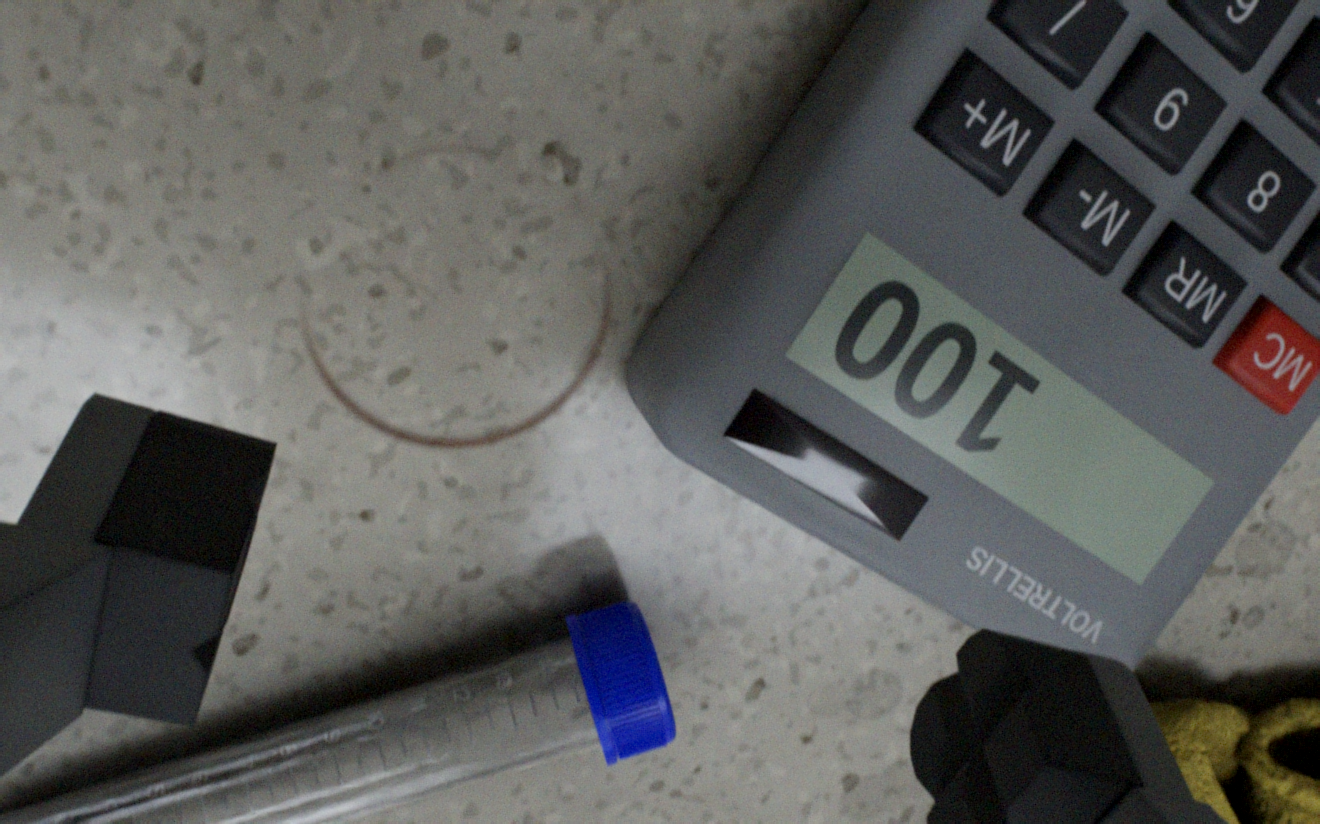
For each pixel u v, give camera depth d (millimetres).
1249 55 171
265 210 164
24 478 169
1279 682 239
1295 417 195
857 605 209
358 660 190
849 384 172
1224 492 196
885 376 173
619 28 167
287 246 166
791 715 214
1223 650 233
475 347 178
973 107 162
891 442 177
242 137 160
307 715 191
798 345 168
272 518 179
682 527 196
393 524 184
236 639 184
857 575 207
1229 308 183
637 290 180
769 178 170
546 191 172
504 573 191
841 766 220
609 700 178
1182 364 186
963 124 162
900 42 160
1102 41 164
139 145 158
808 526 178
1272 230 180
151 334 166
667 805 214
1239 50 170
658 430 168
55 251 160
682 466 192
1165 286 178
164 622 88
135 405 95
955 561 186
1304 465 222
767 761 216
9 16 149
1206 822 102
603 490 190
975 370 176
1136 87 167
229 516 89
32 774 184
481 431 182
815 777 220
